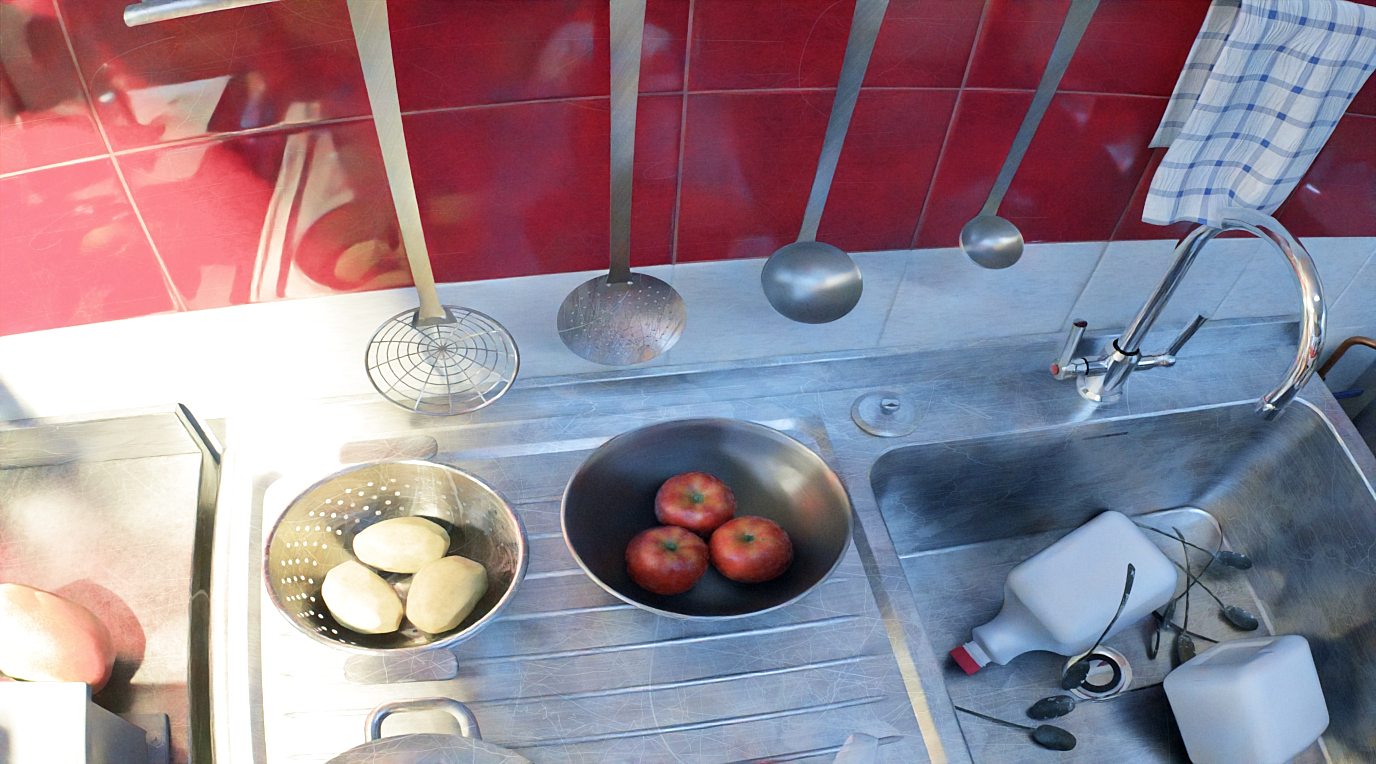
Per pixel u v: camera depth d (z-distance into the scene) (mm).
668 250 793
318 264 730
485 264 769
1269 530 1118
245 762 675
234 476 872
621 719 743
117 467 869
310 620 731
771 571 796
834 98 677
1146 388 1022
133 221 645
